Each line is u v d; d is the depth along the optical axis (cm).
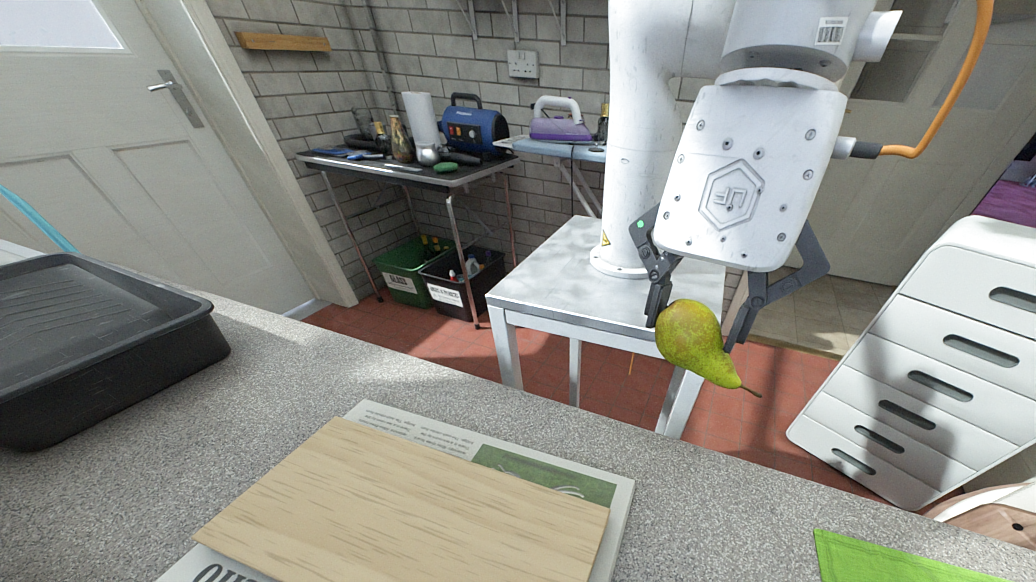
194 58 134.0
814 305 241.6
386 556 21.9
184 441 30.7
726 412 163.7
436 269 202.9
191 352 35.6
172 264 154.3
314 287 210.1
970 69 16.2
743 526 27.6
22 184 117.0
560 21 141.3
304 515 23.5
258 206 176.3
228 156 160.6
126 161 135.3
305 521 23.2
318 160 156.6
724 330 207.0
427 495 25.0
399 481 25.7
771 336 211.4
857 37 18.3
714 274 53.6
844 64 18.9
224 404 34.0
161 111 138.8
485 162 164.7
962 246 86.7
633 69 35.9
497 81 163.5
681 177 23.7
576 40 143.5
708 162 22.5
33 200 119.7
